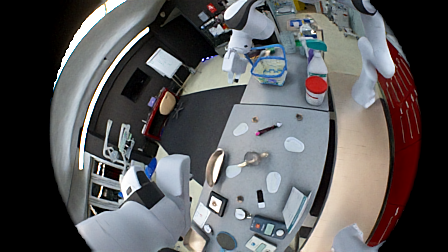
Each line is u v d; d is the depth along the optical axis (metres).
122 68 1.672
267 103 0.517
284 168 0.350
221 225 0.366
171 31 2.438
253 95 0.585
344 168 0.313
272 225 0.258
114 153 1.148
